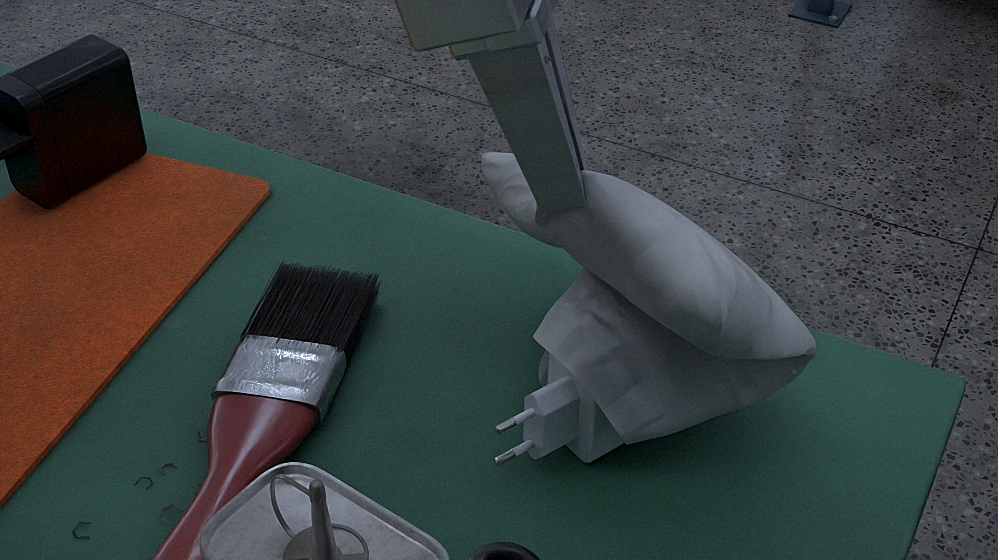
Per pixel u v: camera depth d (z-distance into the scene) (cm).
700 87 232.6
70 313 62.7
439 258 66.8
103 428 57.3
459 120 223.5
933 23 251.9
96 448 56.4
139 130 71.3
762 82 234.2
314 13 252.6
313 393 56.7
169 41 243.6
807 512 54.0
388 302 64.1
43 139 66.3
